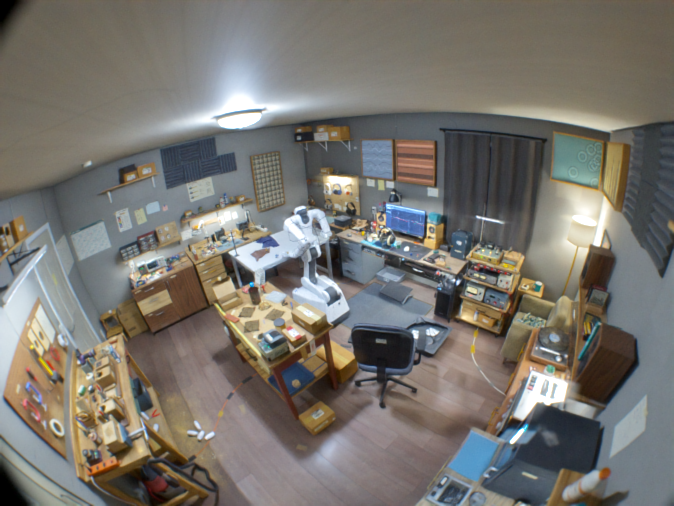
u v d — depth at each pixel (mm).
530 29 288
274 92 1031
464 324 3031
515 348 2153
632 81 297
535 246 2601
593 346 720
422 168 3246
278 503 1227
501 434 1079
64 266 1748
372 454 1667
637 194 867
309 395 2259
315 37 431
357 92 1299
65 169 1106
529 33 306
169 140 2285
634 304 730
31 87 111
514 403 1222
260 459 1586
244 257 3326
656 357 393
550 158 2160
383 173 3698
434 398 2132
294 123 4271
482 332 2855
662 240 513
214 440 1683
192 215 3401
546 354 1558
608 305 1127
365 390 2301
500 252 2600
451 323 3078
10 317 492
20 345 503
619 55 221
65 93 219
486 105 1670
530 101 1122
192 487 1052
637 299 710
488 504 648
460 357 2558
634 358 555
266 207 4493
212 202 3767
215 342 2899
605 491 246
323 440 1805
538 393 1088
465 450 954
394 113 3271
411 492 1312
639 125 734
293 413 1930
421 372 2446
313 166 4774
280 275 4402
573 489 298
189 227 3565
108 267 2628
